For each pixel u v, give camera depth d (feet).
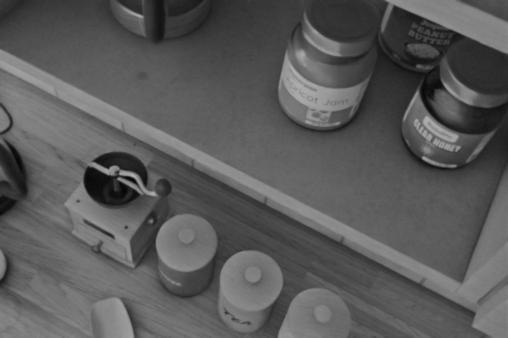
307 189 1.675
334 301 3.034
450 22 1.051
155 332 3.274
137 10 1.928
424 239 1.629
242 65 1.878
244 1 2.019
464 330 3.441
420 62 1.870
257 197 3.702
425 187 1.714
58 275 3.384
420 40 1.801
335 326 2.967
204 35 1.926
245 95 1.820
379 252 1.650
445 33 1.761
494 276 1.478
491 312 1.479
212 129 1.747
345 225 1.631
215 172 3.719
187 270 3.058
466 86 1.490
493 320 1.502
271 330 3.339
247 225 3.649
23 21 1.886
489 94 1.483
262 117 1.785
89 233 3.379
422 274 1.629
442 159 1.689
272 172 1.692
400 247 1.611
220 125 1.756
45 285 3.349
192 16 1.860
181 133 1.730
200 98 1.799
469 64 1.532
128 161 3.254
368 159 1.744
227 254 3.542
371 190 1.692
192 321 3.323
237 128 1.756
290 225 3.676
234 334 3.308
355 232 1.633
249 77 1.857
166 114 1.758
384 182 1.709
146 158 3.821
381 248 1.630
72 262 3.430
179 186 3.741
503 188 1.654
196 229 3.160
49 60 1.818
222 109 1.786
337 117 1.712
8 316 3.245
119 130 3.908
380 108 1.843
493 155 1.792
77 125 3.898
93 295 3.345
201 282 3.273
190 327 3.305
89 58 1.836
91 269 3.420
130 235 3.147
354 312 3.435
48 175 3.696
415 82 1.909
